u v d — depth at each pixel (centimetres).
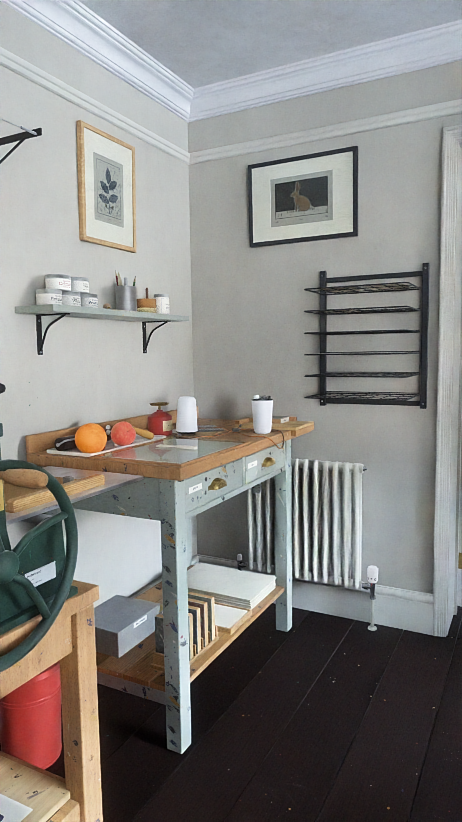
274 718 189.5
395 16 206.3
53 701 167.9
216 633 201.2
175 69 242.5
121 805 154.0
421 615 244.3
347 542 248.3
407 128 230.0
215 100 262.2
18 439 190.0
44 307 180.6
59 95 200.4
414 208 231.7
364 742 177.3
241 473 203.3
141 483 172.1
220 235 272.3
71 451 190.3
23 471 100.0
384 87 232.5
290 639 241.3
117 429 193.5
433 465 237.9
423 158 228.3
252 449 203.7
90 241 214.9
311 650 232.1
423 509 241.5
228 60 235.7
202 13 202.7
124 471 171.1
